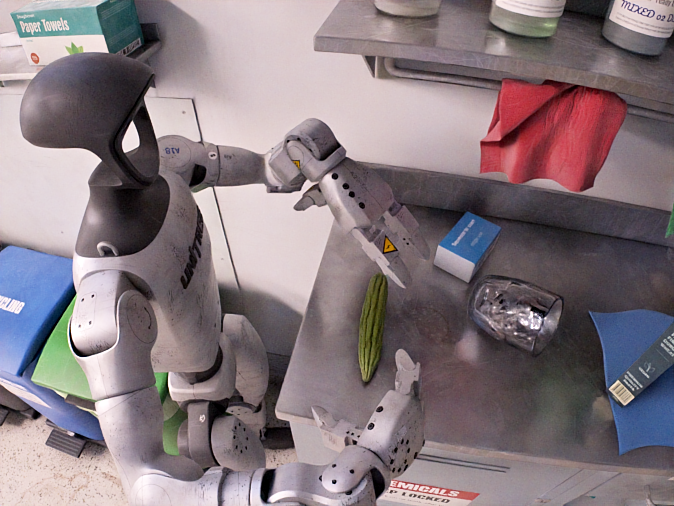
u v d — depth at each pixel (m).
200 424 0.745
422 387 0.603
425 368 0.623
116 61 0.376
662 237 0.778
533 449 0.539
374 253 0.537
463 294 0.713
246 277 1.186
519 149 0.498
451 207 0.845
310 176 0.531
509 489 0.689
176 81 0.776
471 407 0.581
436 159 0.793
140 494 0.387
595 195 0.770
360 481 0.382
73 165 0.991
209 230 1.067
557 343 0.648
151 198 0.509
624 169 0.715
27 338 0.950
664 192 0.726
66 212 1.136
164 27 0.698
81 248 0.464
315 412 0.501
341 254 0.772
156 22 0.693
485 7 0.525
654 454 0.522
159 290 0.478
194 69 0.751
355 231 0.531
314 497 0.373
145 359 0.433
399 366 0.527
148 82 0.394
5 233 1.293
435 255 0.772
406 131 0.764
